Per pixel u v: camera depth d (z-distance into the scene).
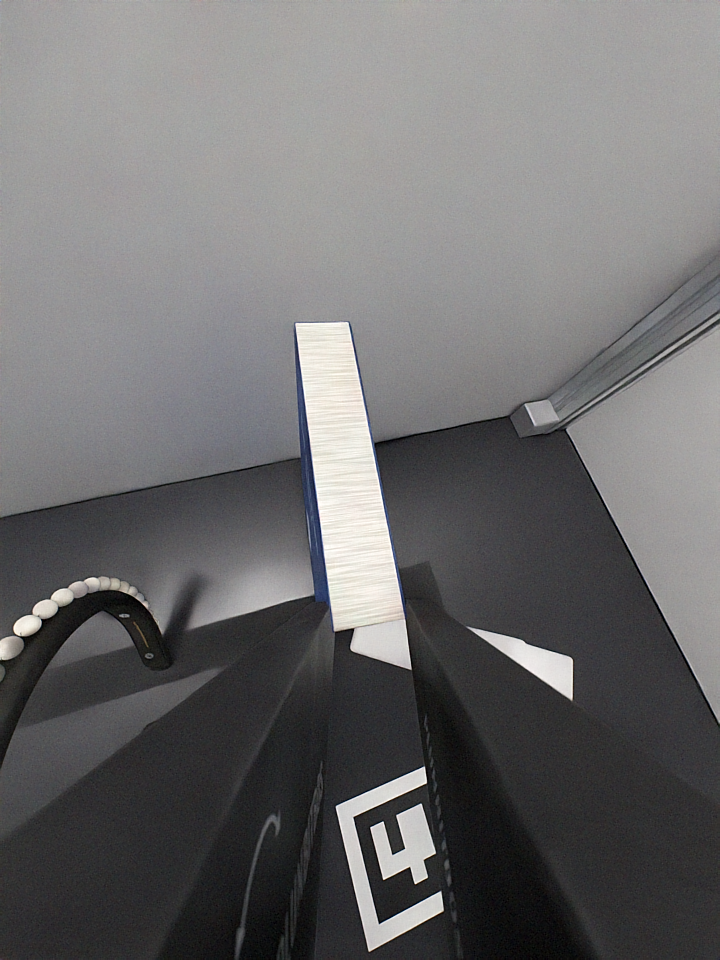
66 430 0.178
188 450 0.232
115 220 0.097
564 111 0.101
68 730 0.212
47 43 0.066
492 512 0.302
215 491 0.276
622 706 0.260
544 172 0.117
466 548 0.287
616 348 0.251
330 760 0.224
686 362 0.234
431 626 0.069
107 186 0.089
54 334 0.125
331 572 0.093
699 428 0.235
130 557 0.251
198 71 0.075
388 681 0.245
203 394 0.181
